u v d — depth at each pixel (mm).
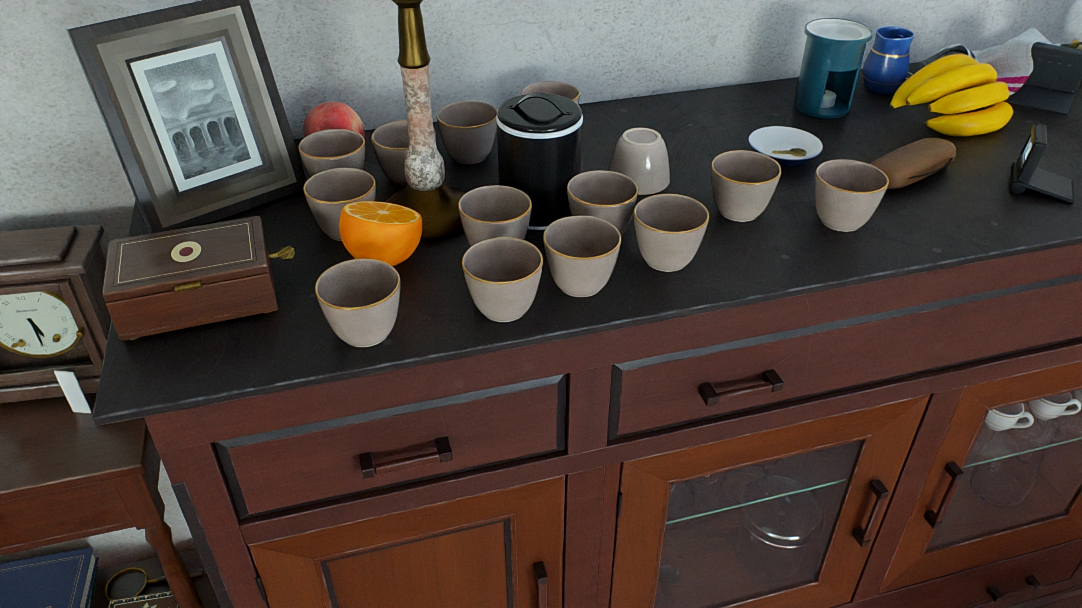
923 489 1431
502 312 929
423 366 958
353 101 1333
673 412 1130
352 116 1228
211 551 1042
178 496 973
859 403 1230
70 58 1184
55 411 1308
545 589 1254
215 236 967
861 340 1149
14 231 1242
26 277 1184
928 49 1579
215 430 931
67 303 1216
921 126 1347
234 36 1087
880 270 1030
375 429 999
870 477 1374
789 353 1124
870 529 1414
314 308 974
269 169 1150
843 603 1605
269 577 1106
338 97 1323
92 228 1266
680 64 1454
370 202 1046
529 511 1183
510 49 1354
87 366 1288
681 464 1211
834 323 1119
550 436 1091
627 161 1159
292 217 1134
